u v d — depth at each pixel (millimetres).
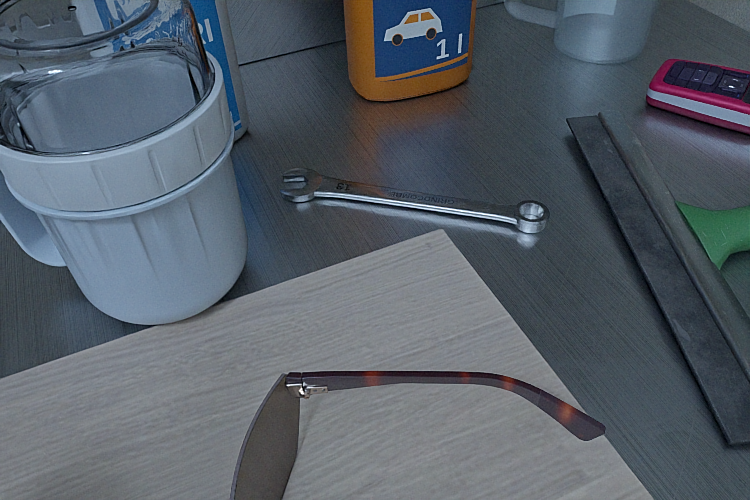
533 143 445
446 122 467
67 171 244
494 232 382
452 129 461
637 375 307
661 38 548
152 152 251
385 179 422
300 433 289
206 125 268
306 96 500
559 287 349
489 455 278
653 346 319
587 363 313
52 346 332
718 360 304
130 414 299
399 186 416
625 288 347
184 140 259
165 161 257
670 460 276
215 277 320
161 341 329
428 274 357
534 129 457
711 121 448
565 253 367
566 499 263
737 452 277
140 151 247
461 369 311
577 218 388
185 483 274
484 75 514
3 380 315
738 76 458
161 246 286
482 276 357
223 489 271
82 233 275
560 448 279
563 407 271
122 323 341
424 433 287
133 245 281
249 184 423
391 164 433
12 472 280
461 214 389
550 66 520
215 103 271
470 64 497
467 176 421
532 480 269
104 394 307
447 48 469
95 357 323
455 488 268
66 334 337
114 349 327
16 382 314
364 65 468
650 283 340
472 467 274
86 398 306
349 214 398
